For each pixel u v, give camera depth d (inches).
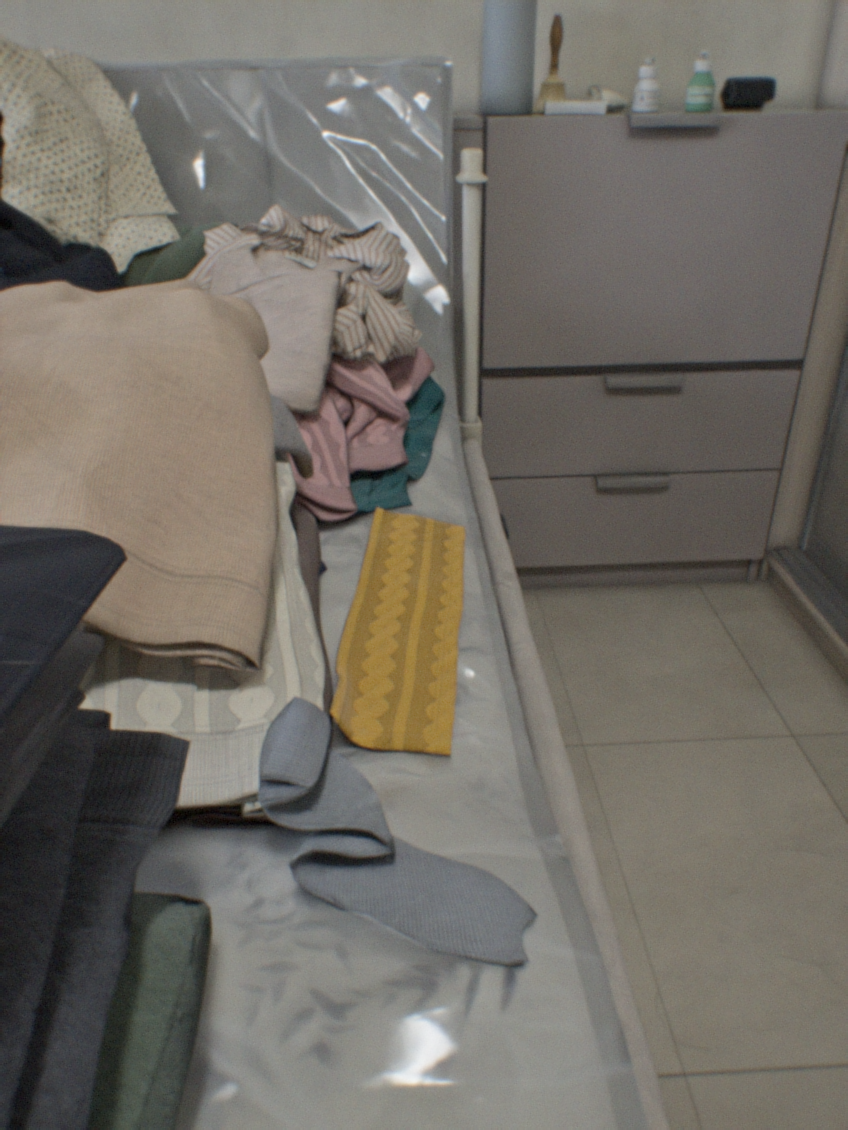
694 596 79.81
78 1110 11.00
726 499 76.31
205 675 23.51
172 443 24.92
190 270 49.26
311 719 20.74
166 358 26.89
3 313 28.41
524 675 35.72
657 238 65.18
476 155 50.68
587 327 68.22
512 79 61.39
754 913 49.87
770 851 53.79
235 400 27.05
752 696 67.04
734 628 75.17
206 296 30.96
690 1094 41.17
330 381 44.15
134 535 22.38
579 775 59.80
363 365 45.19
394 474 43.23
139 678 23.21
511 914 18.76
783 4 65.27
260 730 22.34
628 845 54.37
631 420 72.23
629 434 72.84
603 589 81.10
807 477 77.18
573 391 70.75
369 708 28.04
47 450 22.89
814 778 59.23
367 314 44.48
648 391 71.06
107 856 14.35
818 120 61.76
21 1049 10.74
